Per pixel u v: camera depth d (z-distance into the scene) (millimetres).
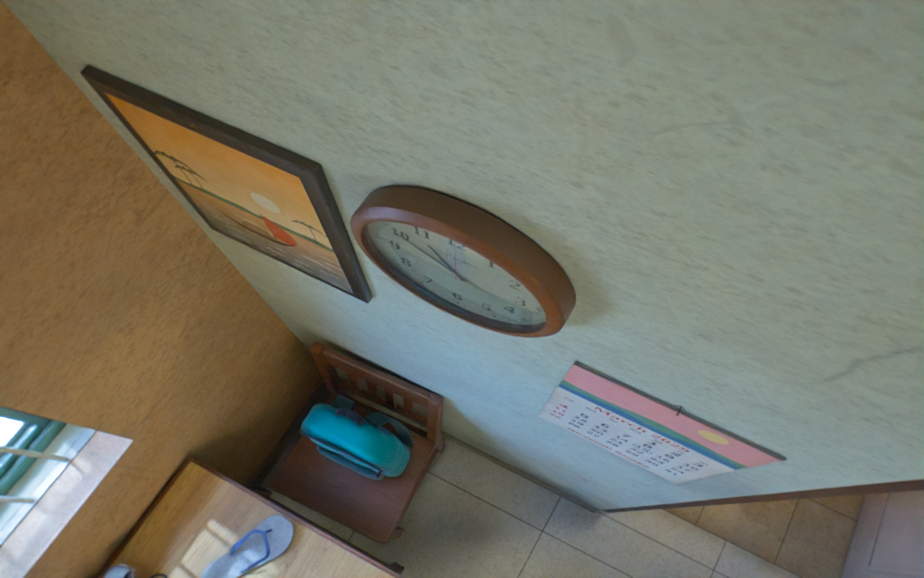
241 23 511
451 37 406
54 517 1369
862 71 290
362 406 2096
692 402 796
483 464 2412
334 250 898
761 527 2299
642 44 337
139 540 1624
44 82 805
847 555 2246
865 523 2239
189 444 1705
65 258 986
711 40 314
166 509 1655
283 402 2192
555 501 2351
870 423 608
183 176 931
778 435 755
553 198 522
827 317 483
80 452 1427
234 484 1680
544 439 1521
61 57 780
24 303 958
